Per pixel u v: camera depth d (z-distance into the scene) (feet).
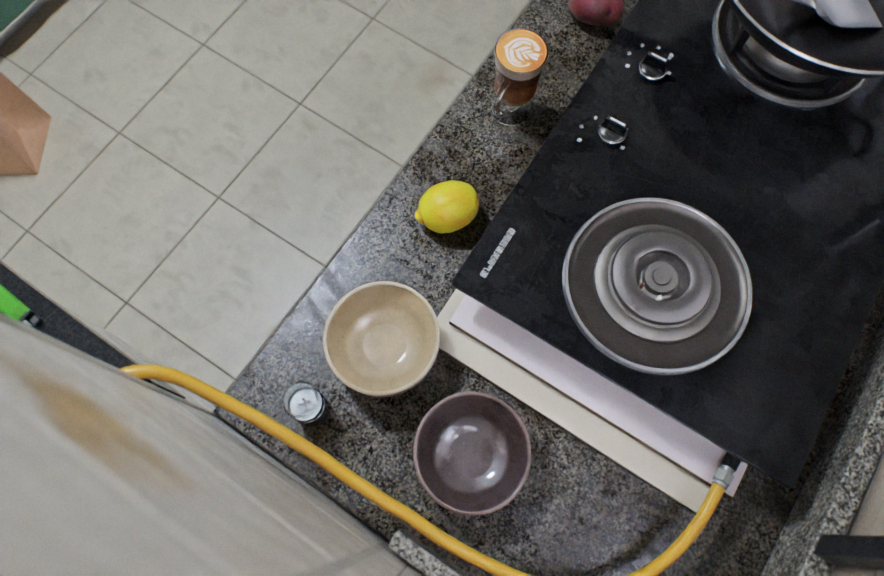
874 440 2.742
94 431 1.155
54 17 6.230
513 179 3.496
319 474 3.002
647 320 2.800
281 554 1.252
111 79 6.003
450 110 3.632
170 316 5.280
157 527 0.887
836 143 3.185
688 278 2.872
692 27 3.401
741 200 3.083
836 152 3.169
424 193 3.293
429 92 5.979
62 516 0.692
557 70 3.719
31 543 0.581
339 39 6.160
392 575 2.033
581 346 2.851
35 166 5.672
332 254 5.461
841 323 2.892
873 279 2.960
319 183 5.674
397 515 2.578
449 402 2.941
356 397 3.114
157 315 5.283
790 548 2.764
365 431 3.064
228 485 1.574
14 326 1.635
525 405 3.106
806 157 3.159
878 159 3.158
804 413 2.765
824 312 2.908
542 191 3.095
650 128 3.207
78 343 2.702
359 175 5.701
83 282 5.370
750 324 2.889
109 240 5.491
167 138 5.806
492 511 2.761
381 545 2.646
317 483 2.989
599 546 2.911
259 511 1.524
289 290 5.356
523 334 3.117
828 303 2.922
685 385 2.800
